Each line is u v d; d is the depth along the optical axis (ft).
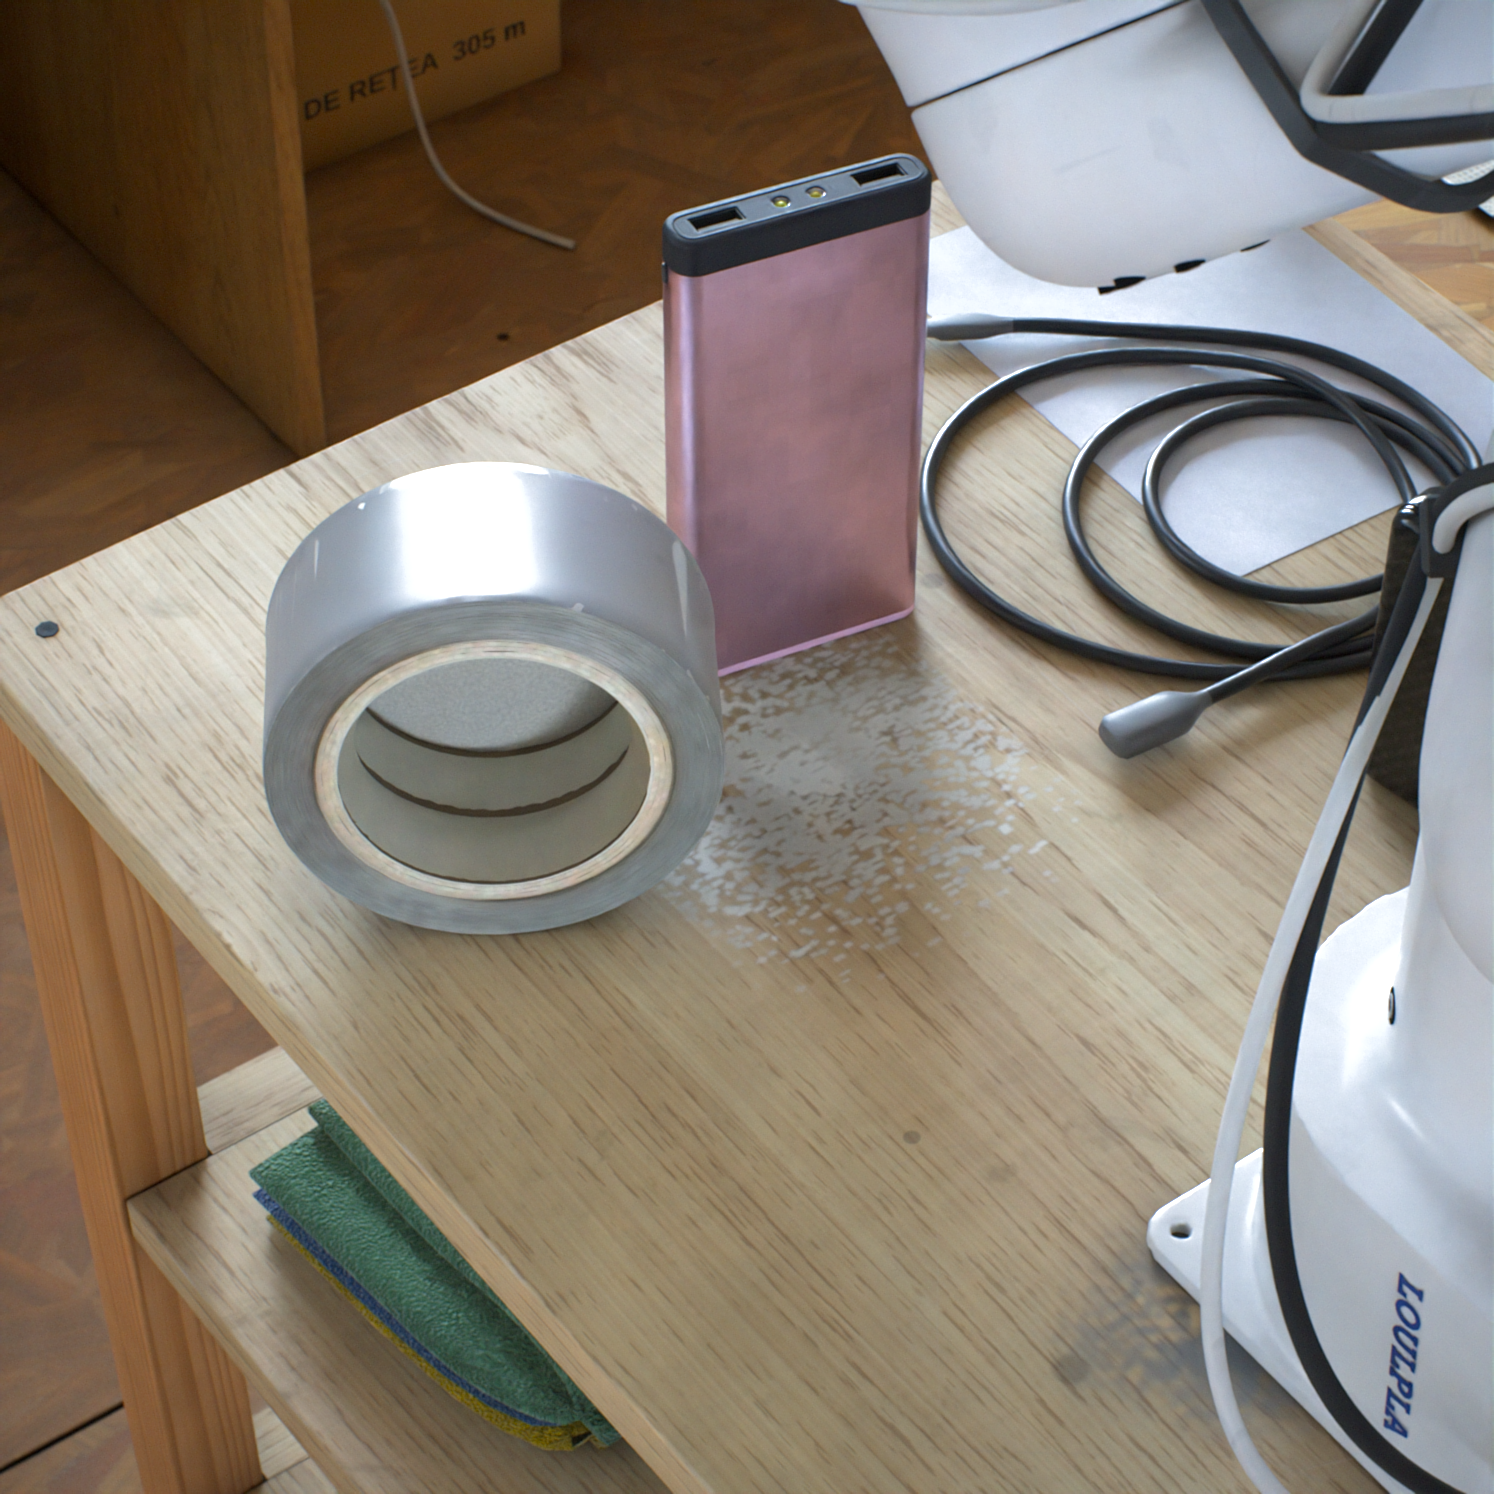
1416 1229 2.563
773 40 9.185
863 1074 2.993
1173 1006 3.050
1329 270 3.786
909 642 3.367
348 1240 3.662
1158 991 3.062
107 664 3.332
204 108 7.591
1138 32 2.010
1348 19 1.901
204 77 7.525
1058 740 3.277
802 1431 2.736
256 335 7.864
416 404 8.116
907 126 8.916
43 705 3.292
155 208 8.043
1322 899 2.262
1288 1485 2.703
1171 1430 2.739
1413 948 2.560
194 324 8.134
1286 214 2.022
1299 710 3.309
